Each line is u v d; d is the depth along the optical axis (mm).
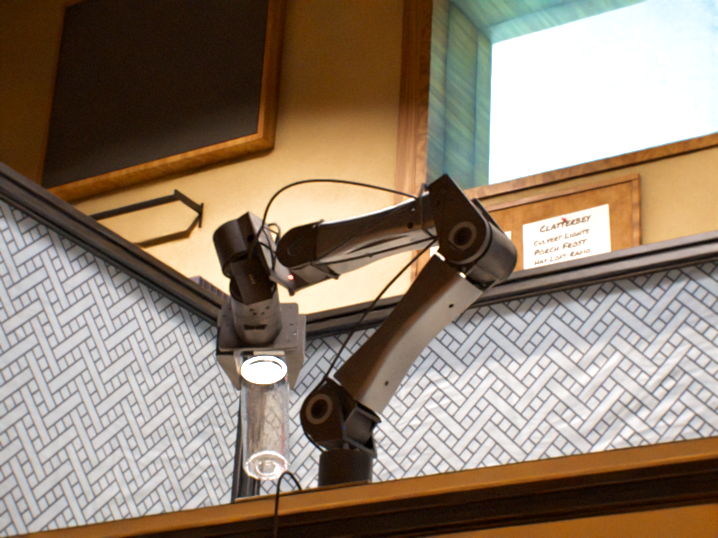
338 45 4607
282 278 2179
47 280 2893
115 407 2982
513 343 3053
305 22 4710
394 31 4516
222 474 3210
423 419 3095
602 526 1883
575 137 5336
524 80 5168
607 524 1875
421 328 2015
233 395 3287
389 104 4425
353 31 4597
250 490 3208
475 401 3049
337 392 2015
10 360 2780
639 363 2899
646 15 4869
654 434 2832
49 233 2920
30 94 5226
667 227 3833
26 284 2847
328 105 4540
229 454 3240
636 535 1906
